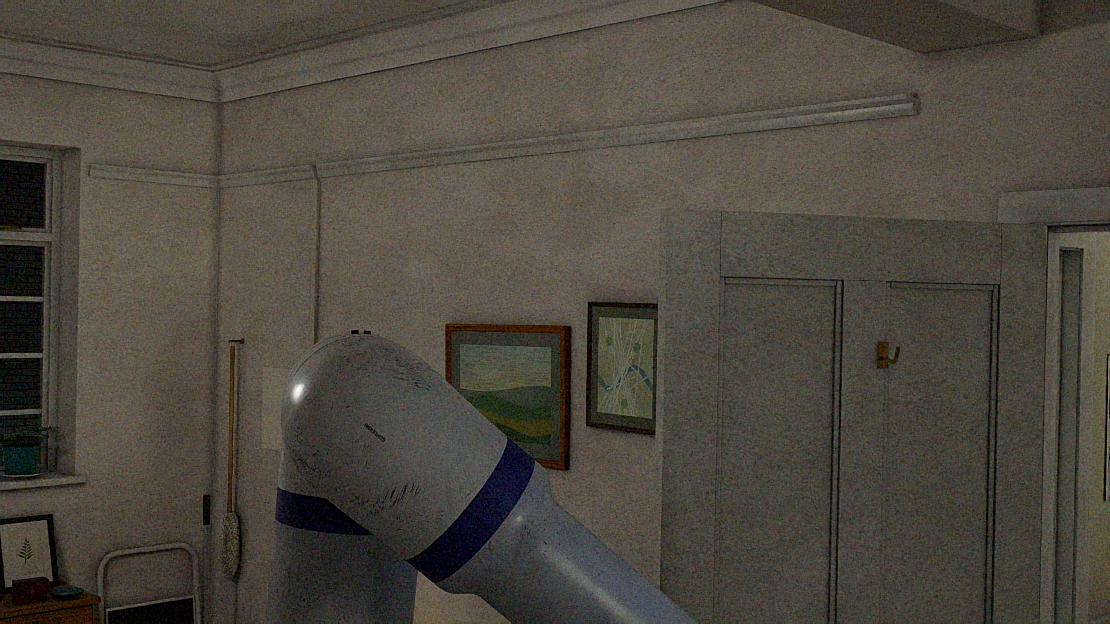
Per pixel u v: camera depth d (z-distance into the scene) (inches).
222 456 189.79
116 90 179.74
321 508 37.34
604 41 133.34
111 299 179.77
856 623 92.46
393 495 32.40
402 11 148.68
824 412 92.03
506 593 33.78
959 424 95.30
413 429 32.38
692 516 88.63
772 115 116.70
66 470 178.52
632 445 129.83
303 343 174.23
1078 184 96.83
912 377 94.10
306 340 173.70
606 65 133.09
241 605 185.34
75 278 177.05
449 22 149.16
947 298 94.88
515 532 32.97
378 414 32.19
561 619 33.86
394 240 159.47
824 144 113.44
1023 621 96.56
